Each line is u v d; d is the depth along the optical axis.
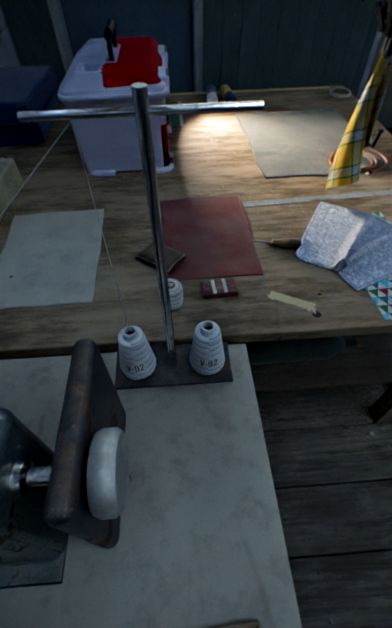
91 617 0.473
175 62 2.670
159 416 0.652
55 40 2.462
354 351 1.375
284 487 1.298
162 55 1.187
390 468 1.324
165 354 0.661
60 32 2.438
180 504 0.558
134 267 0.913
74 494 0.343
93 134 1.111
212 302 0.830
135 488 0.574
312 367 1.332
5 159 1.133
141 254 0.902
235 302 0.829
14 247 0.972
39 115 0.299
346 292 0.843
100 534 0.430
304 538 1.186
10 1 2.287
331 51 2.626
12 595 0.489
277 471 1.324
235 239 0.977
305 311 0.807
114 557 0.515
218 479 0.580
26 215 1.068
